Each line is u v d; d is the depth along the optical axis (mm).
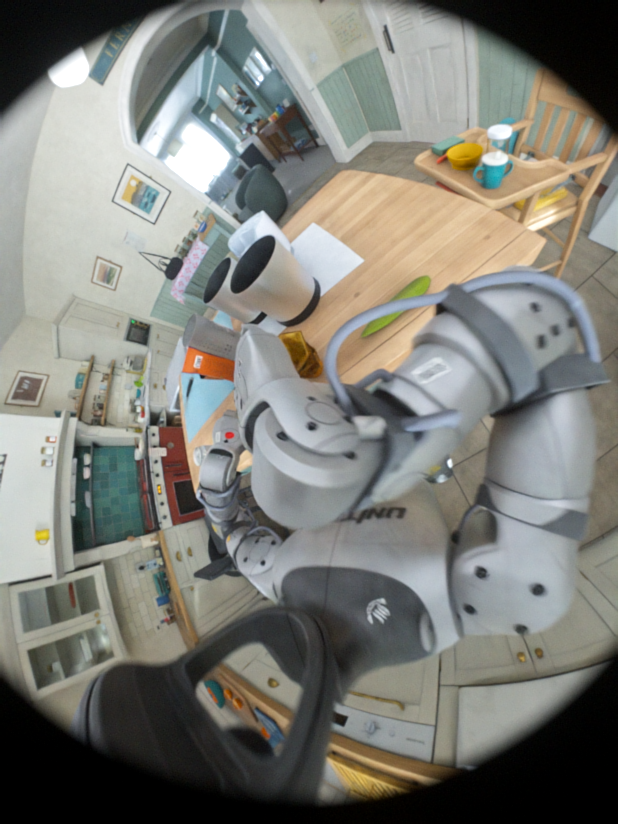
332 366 86
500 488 76
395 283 322
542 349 54
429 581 84
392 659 64
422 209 285
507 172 213
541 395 59
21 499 583
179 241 1807
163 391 2111
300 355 403
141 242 1570
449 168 339
